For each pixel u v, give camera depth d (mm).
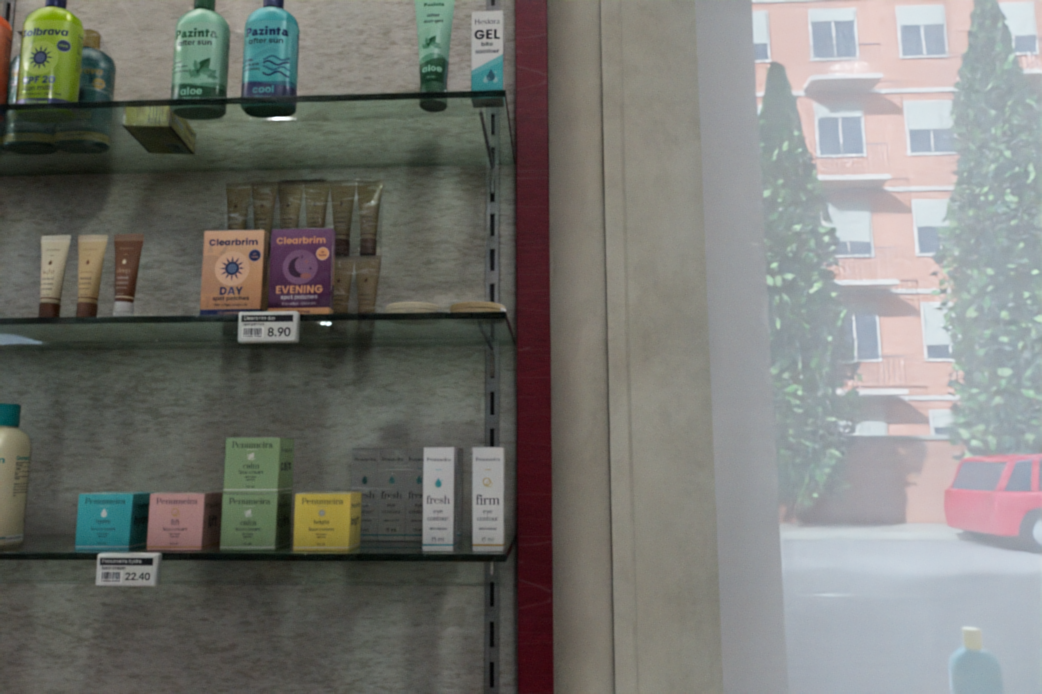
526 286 1029
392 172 1103
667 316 1087
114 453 1064
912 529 1032
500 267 1074
